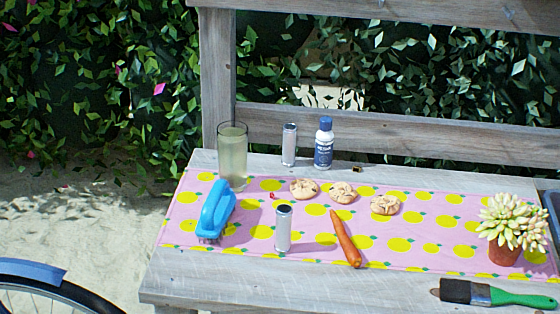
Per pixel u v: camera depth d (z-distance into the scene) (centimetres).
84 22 243.2
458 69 233.3
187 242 132.3
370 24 212.1
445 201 145.6
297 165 156.1
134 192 286.9
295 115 157.8
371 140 159.0
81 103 245.9
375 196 146.5
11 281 143.4
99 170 299.5
